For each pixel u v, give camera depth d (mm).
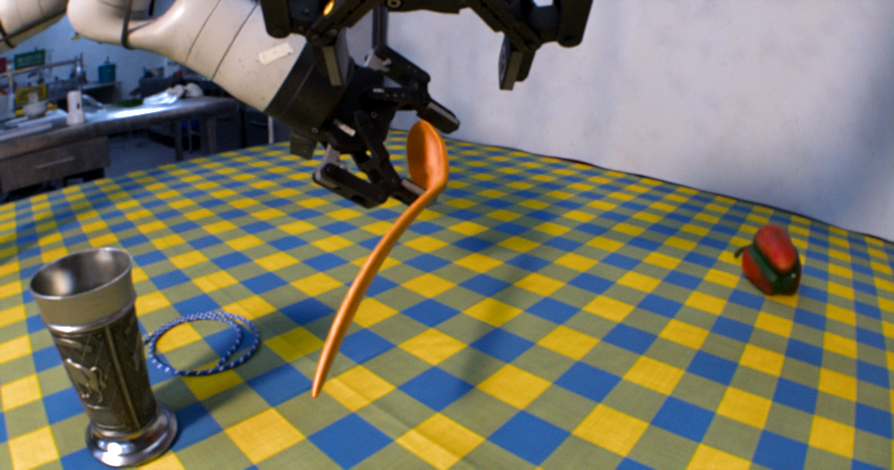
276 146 1260
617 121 1076
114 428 252
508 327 462
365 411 342
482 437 322
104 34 290
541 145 1226
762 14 802
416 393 365
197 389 343
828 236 737
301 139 442
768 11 792
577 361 410
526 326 464
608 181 1008
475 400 360
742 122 898
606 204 850
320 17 207
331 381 372
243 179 938
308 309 477
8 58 4950
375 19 1435
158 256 572
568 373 393
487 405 355
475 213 776
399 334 444
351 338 433
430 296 515
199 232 658
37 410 275
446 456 303
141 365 268
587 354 420
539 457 303
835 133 772
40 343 357
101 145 1376
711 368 392
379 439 315
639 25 983
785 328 449
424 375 388
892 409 298
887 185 714
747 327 455
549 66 1161
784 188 879
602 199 879
